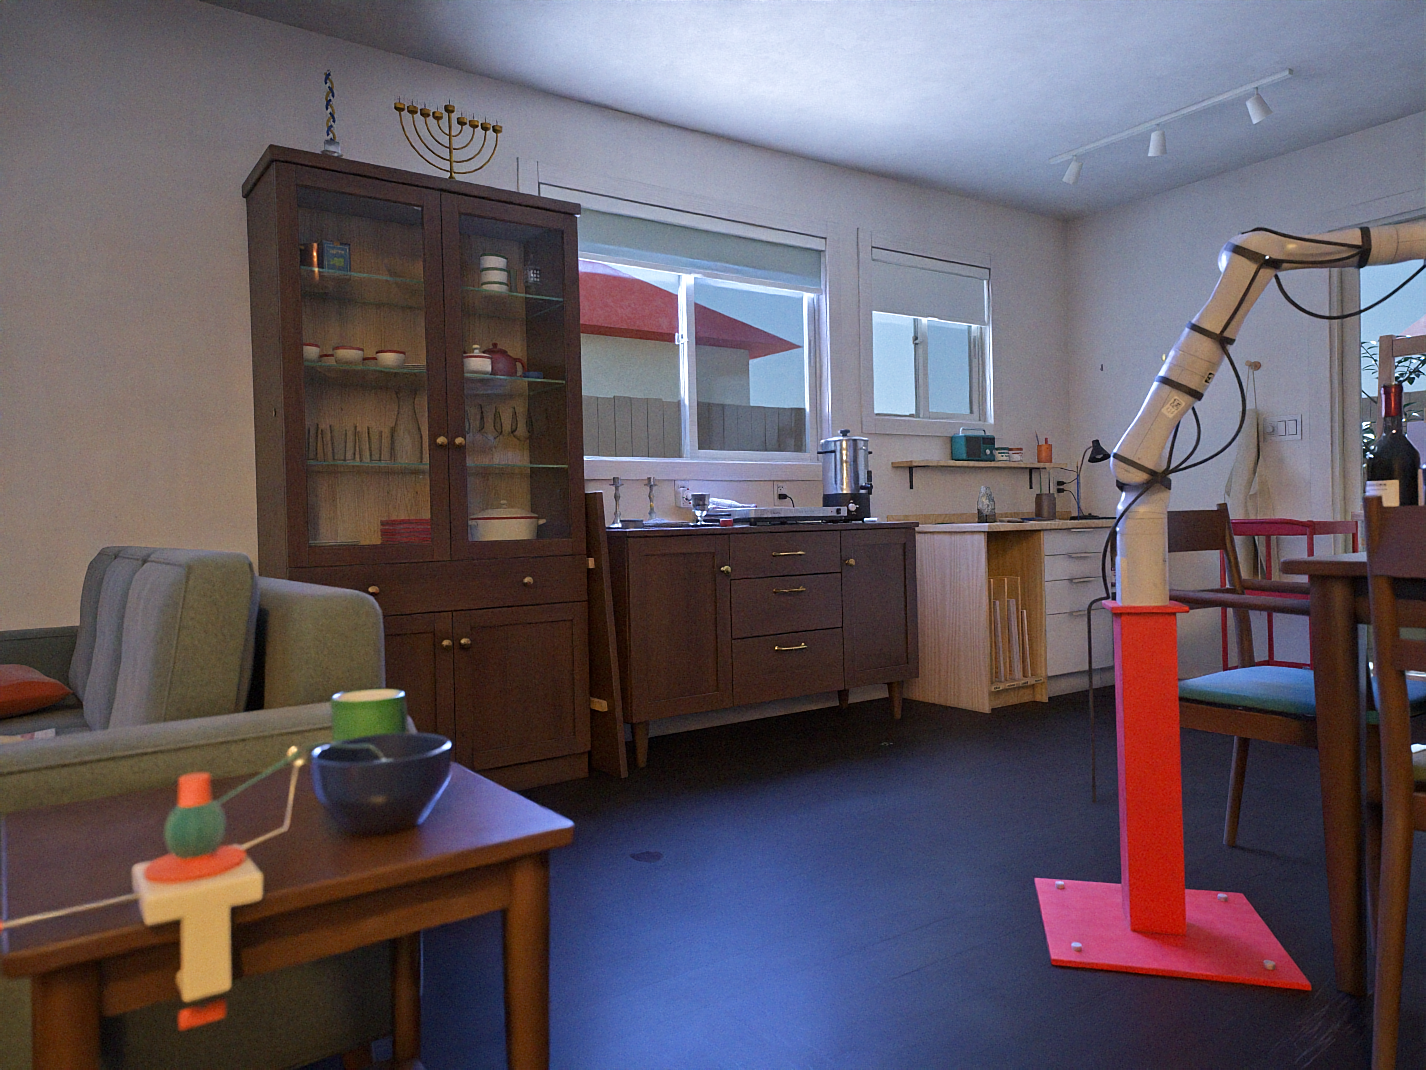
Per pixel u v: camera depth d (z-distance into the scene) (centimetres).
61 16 282.8
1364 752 175.1
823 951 194.2
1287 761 333.2
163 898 75.9
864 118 397.5
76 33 284.6
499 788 110.9
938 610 442.1
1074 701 443.5
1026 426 525.5
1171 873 196.4
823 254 445.4
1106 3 315.5
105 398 286.9
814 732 390.6
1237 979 179.2
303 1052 128.9
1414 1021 166.3
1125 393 519.7
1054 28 330.0
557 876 238.6
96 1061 76.4
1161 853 196.8
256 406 303.3
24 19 278.0
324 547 281.1
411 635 295.4
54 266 280.6
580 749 326.4
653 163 393.4
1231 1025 165.0
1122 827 204.2
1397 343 398.2
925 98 380.6
